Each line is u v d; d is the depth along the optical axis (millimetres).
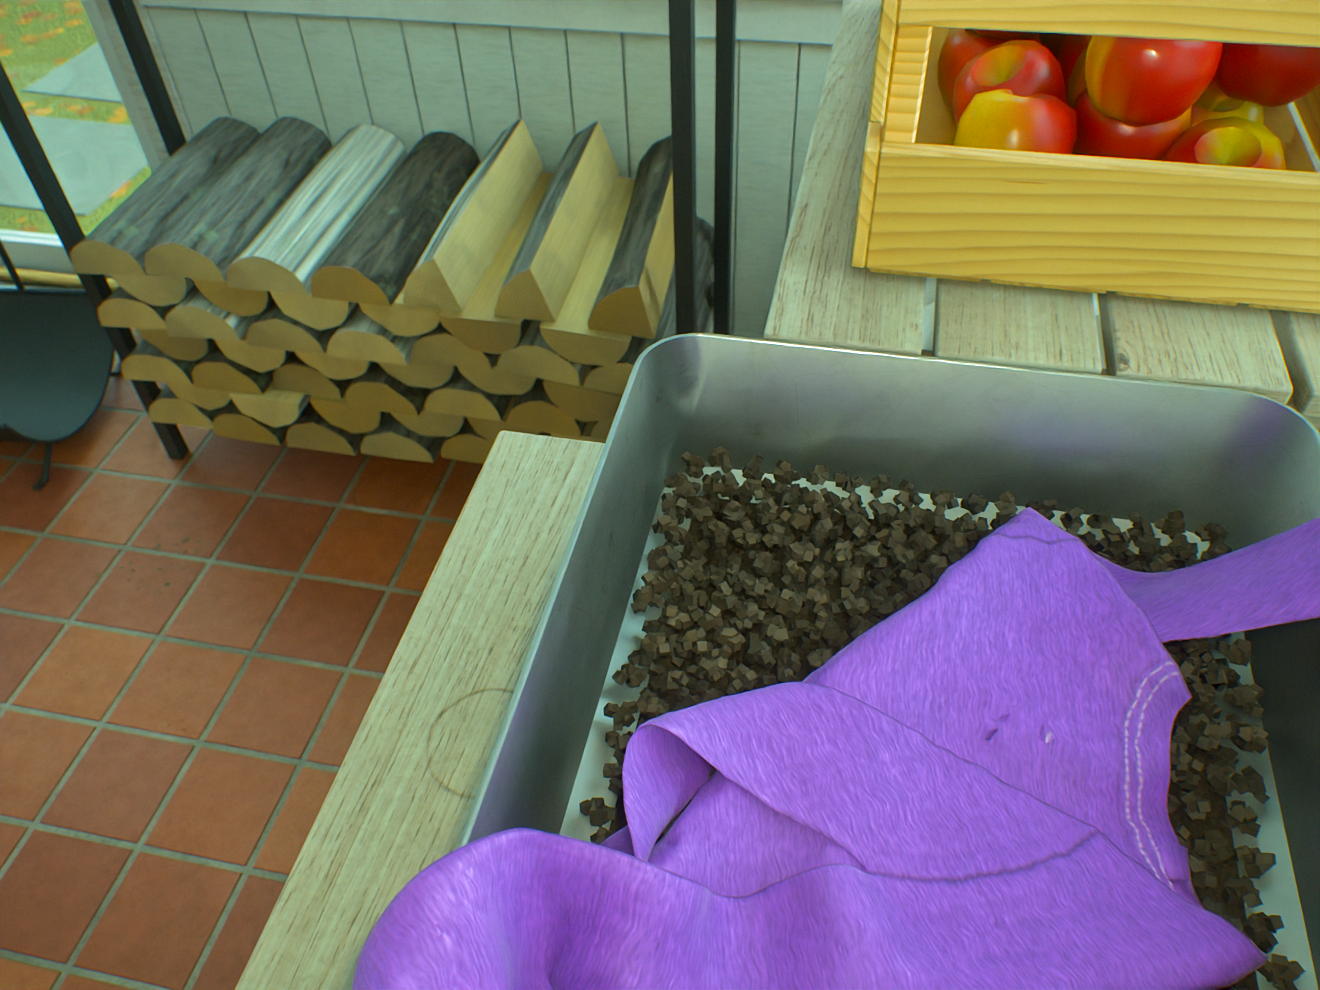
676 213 1326
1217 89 703
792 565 479
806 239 725
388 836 469
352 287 1473
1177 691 410
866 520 502
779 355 504
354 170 1656
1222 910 380
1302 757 404
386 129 1784
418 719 511
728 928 370
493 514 606
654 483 529
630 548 492
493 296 1493
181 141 1794
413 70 1695
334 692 1549
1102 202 617
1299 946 376
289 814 1413
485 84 1686
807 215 747
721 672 445
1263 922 376
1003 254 655
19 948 1298
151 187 1639
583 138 1630
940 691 425
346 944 436
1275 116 811
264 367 1639
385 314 1510
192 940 1298
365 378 1607
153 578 1714
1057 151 660
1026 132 651
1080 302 664
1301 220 600
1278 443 464
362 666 1579
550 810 402
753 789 395
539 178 1714
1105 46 629
